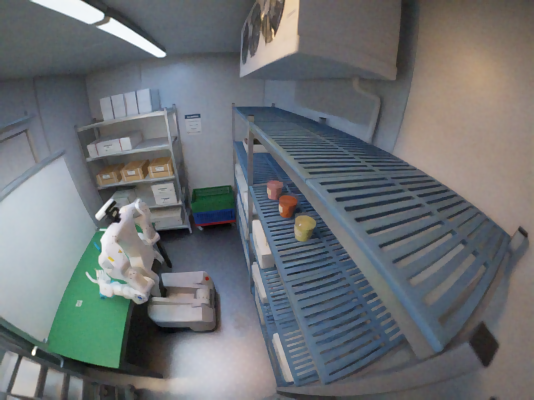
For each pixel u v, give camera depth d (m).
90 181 1.700
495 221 0.251
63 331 0.602
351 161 0.458
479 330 0.064
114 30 0.513
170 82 1.776
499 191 0.238
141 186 2.394
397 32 0.336
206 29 0.970
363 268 0.209
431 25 0.278
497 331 0.179
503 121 0.194
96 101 1.551
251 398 0.974
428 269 0.468
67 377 0.330
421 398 0.333
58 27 0.284
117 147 1.610
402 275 0.161
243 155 1.518
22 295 0.429
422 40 0.335
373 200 0.291
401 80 0.476
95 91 1.478
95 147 1.503
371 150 0.580
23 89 0.513
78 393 0.350
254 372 1.169
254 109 1.440
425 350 0.105
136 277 0.764
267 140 0.573
